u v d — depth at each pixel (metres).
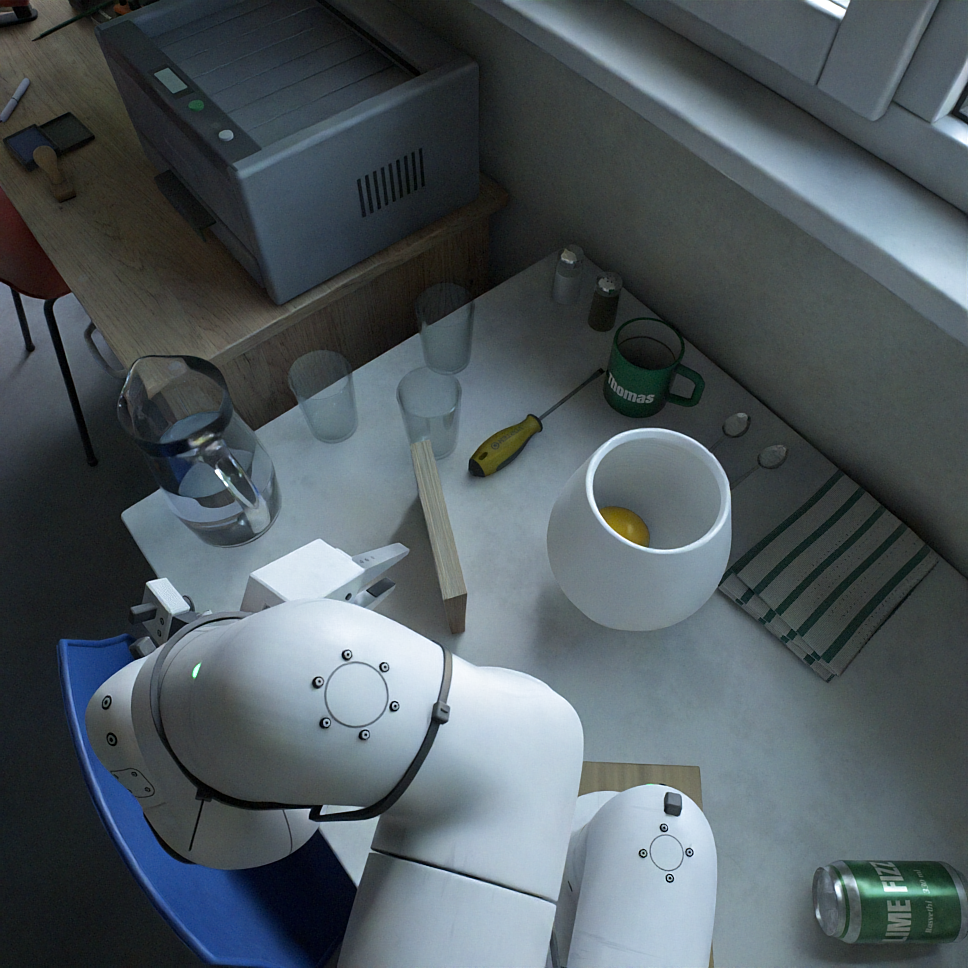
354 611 0.294
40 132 1.216
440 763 0.279
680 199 0.875
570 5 0.779
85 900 1.306
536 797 0.296
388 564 0.657
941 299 0.581
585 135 0.943
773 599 0.797
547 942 0.290
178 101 0.904
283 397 1.155
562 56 0.764
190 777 0.325
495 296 1.039
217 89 0.965
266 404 1.141
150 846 0.674
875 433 0.834
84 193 1.148
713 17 0.683
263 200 0.880
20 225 1.517
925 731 0.750
